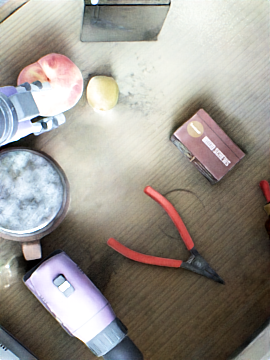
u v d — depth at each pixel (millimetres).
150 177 1308
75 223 1277
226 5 1353
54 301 1054
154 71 1319
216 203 1330
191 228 1318
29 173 1093
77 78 1222
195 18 1340
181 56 1331
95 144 1291
